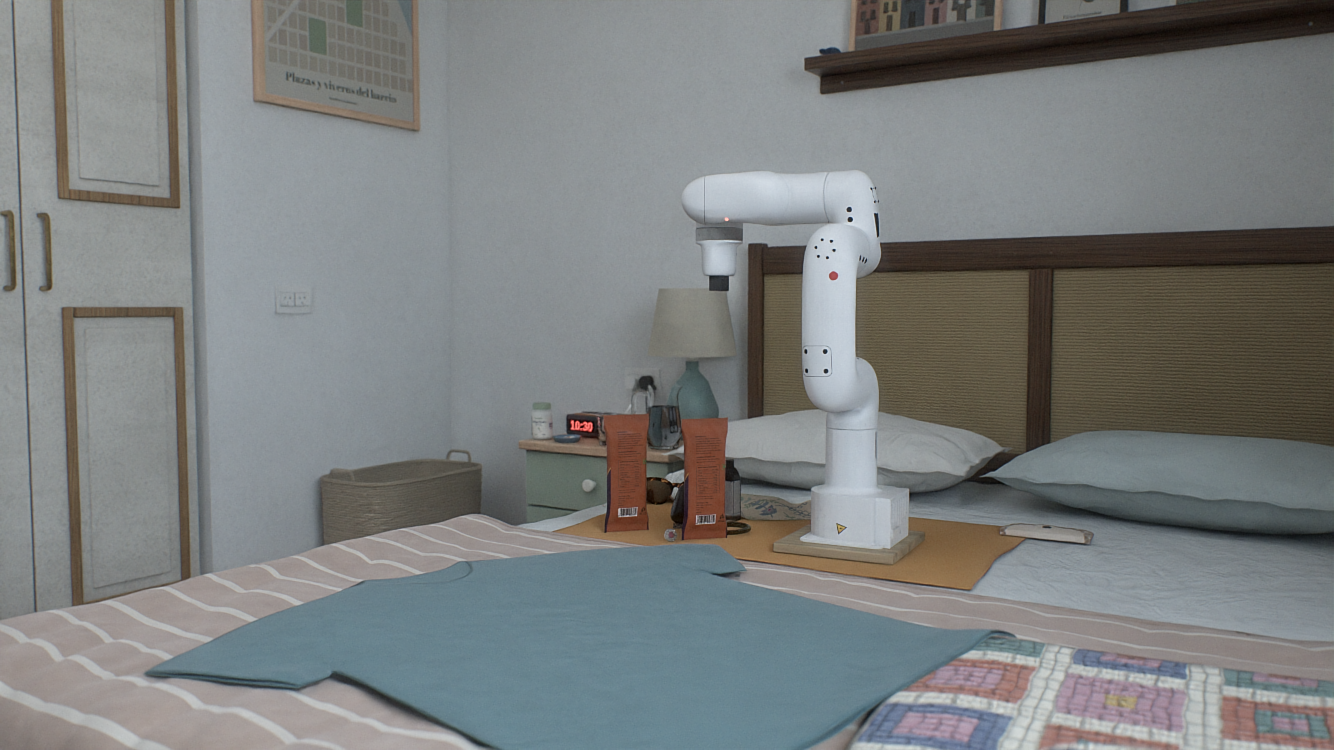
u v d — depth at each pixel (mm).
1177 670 965
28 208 2319
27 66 2308
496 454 3295
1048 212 2361
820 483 2151
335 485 2822
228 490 2730
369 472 3056
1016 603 1298
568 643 1099
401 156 3181
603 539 1724
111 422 2483
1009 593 1409
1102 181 2297
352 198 3033
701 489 1703
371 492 2765
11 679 1015
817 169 2659
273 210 2815
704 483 1703
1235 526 1751
